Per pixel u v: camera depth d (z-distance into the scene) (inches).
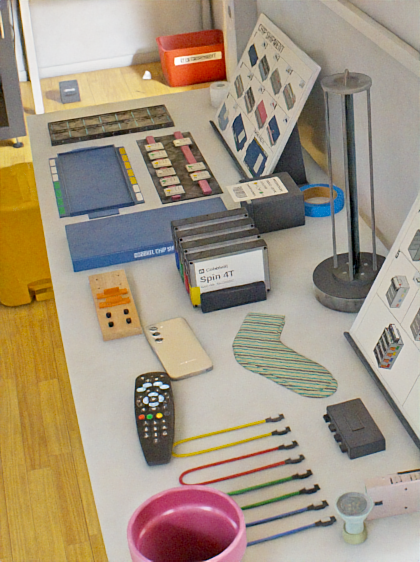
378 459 52.99
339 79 64.30
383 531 47.83
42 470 95.34
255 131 87.64
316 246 75.39
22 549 84.81
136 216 77.78
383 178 76.78
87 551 85.12
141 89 199.18
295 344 63.39
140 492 50.33
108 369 60.67
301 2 90.50
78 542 86.14
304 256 73.99
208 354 62.34
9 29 162.04
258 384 59.42
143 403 55.93
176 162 89.68
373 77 75.37
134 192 84.03
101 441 54.16
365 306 63.10
